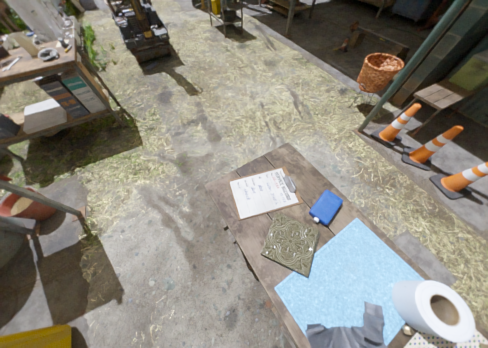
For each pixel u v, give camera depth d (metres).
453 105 2.285
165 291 1.347
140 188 1.838
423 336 0.578
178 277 1.394
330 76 2.830
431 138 2.064
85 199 1.784
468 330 0.502
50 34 2.832
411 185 1.756
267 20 4.158
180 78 2.942
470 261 1.388
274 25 3.987
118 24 2.666
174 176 1.904
